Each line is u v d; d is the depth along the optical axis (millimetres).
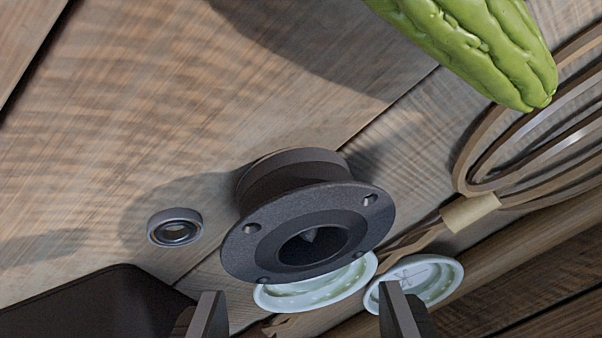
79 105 160
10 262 222
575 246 381
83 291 243
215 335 132
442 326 439
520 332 388
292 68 175
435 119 231
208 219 242
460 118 237
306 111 197
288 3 152
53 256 228
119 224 223
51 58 143
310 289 337
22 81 159
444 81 209
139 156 189
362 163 243
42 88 150
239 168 215
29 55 140
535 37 155
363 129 223
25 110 155
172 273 279
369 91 199
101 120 168
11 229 202
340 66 182
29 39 136
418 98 213
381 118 219
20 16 130
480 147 267
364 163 244
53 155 175
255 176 210
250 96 180
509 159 291
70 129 167
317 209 190
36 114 157
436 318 446
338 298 338
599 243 370
